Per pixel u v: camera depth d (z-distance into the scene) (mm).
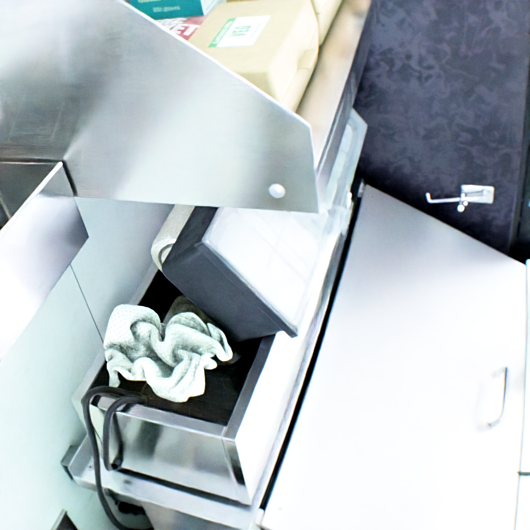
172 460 737
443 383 880
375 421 824
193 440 680
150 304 881
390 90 1054
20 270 598
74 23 526
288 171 520
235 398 784
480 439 822
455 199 1106
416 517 736
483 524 735
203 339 729
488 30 897
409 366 892
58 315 846
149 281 881
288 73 546
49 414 846
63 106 595
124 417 719
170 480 778
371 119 1110
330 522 723
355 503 742
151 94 537
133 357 768
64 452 885
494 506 754
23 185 691
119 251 972
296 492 745
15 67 591
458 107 1006
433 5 920
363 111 1108
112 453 804
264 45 550
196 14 864
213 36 599
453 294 1001
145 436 727
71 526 911
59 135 623
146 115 555
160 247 842
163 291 914
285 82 538
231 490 720
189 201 597
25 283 606
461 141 1042
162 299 913
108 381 799
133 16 494
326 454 784
